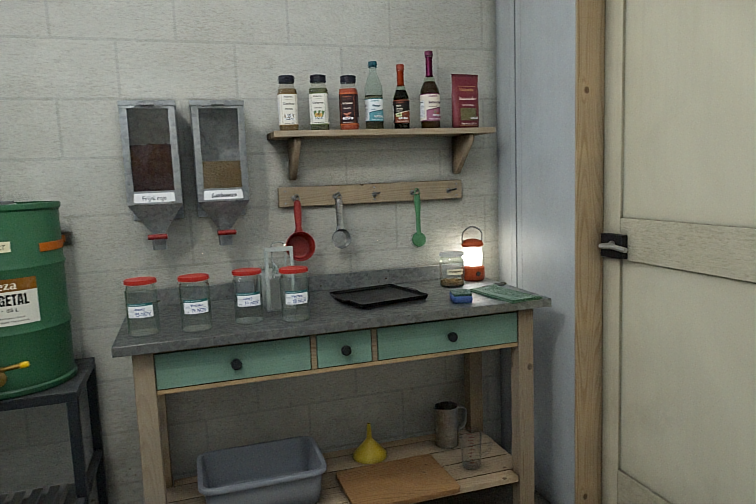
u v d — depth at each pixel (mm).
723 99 1627
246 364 1846
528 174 2356
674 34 1769
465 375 2568
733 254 1620
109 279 2170
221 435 2353
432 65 2448
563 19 2073
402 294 2205
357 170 2401
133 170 1977
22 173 2052
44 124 2056
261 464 2229
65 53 2052
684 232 1773
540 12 2199
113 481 2250
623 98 1985
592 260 2114
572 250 2121
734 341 1651
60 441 2180
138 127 2136
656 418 1956
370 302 2089
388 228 2467
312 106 2166
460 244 2572
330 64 2324
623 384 2096
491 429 2717
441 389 2619
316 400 2454
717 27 1629
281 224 2334
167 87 2159
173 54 2153
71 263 2128
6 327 1753
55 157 2077
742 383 1637
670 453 1910
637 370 2024
